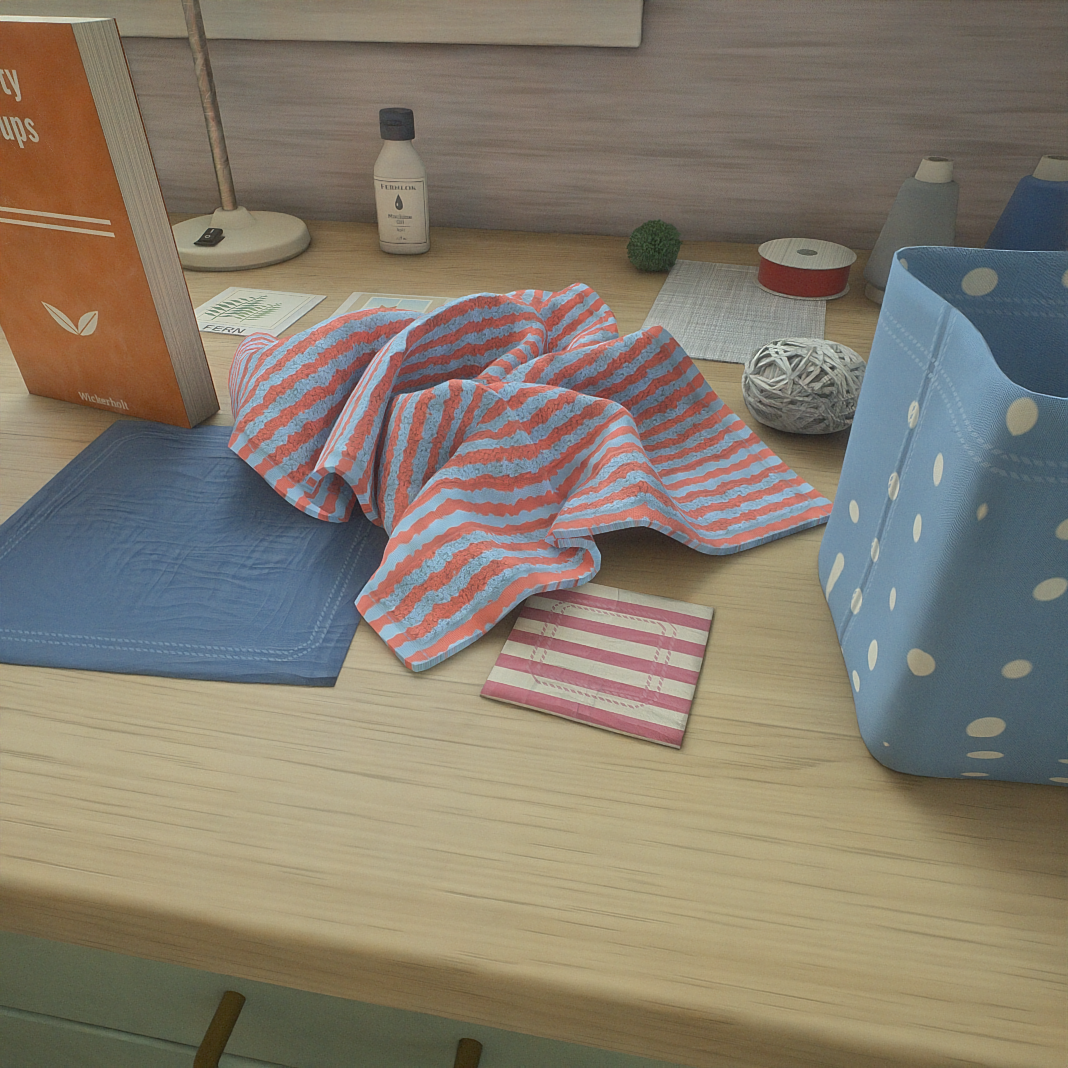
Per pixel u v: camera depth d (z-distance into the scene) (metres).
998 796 0.270
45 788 0.272
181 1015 0.345
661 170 0.722
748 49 0.656
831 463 0.437
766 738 0.289
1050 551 0.217
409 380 0.440
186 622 0.336
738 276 0.666
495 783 0.274
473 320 0.447
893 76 0.650
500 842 0.256
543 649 0.322
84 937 0.258
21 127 0.388
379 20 0.680
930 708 0.252
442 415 0.370
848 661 0.306
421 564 0.336
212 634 0.330
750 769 0.278
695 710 0.299
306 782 0.274
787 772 0.277
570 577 0.345
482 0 0.658
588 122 0.709
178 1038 0.362
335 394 0.423
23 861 0.251
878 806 0.267
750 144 0.697
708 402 0.453
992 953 0.228
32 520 0.393
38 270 0.438
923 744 0.261
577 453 0.399
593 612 0.339
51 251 0.426
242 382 0.426
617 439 0.377
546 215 0.763
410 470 0.368
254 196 0.802
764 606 0.345
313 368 0.415
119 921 0.246
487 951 0.229
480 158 0.743
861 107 0.666
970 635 0.234
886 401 0.281
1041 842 0.256
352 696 0.305
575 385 0.431
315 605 0.344
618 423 0.385
